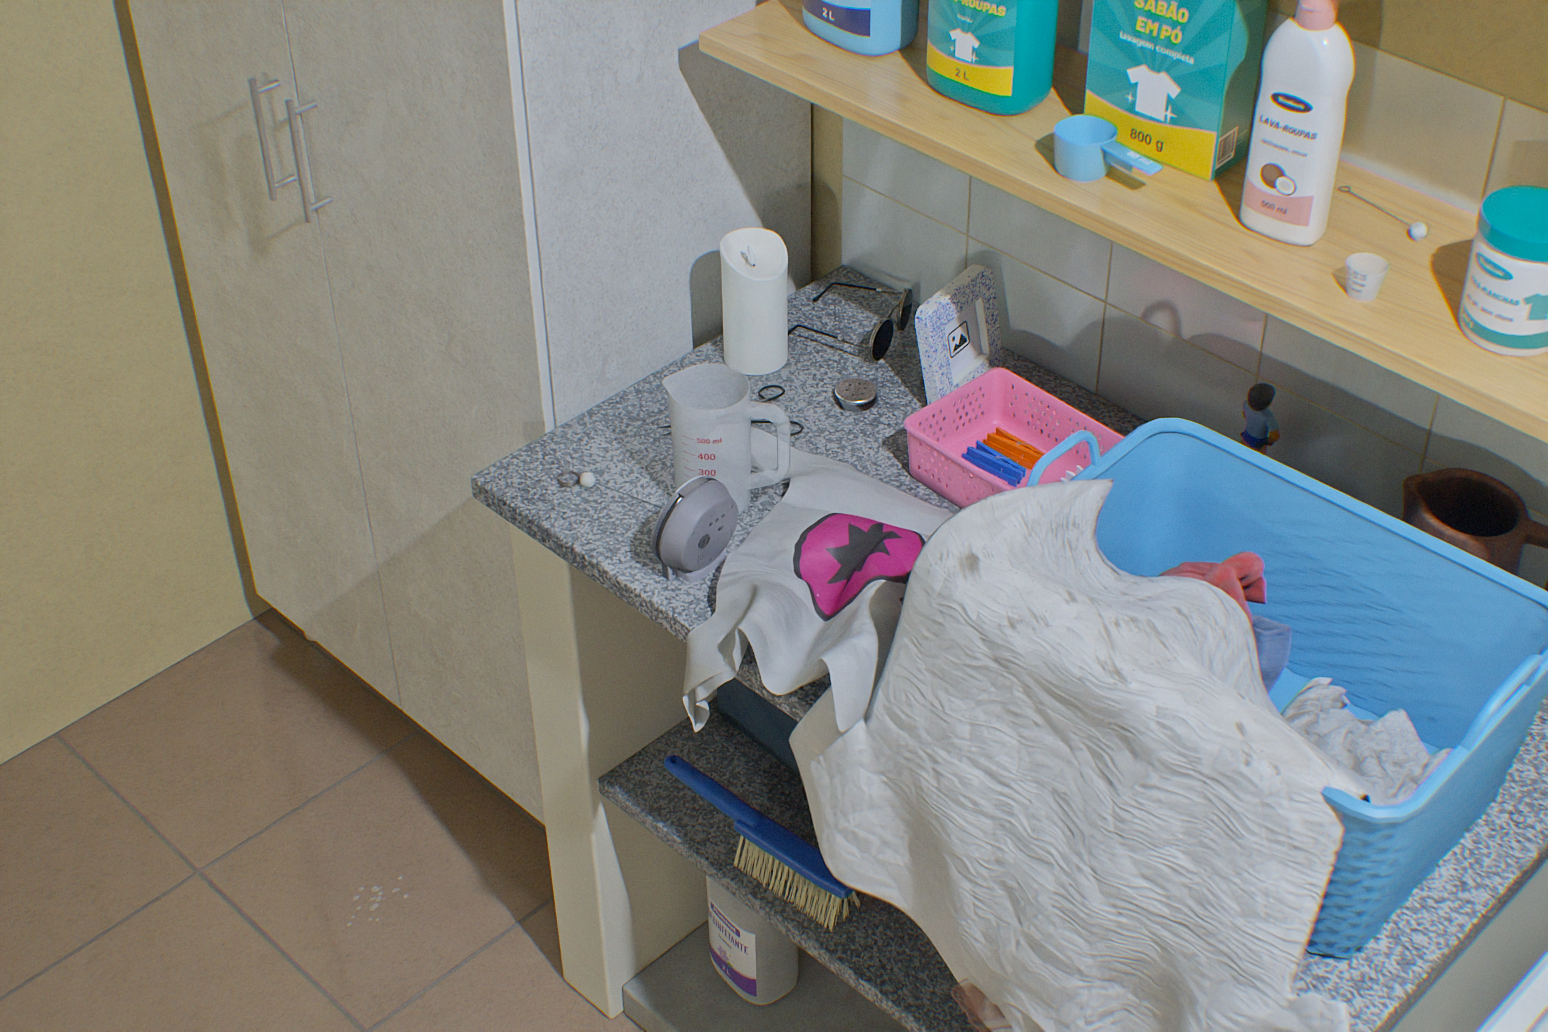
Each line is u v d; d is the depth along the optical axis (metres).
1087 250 2.295
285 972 2.866
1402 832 1.635
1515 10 1.794
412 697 3.059
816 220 2.608
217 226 2.796
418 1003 2.824
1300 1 1.751
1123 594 1.889
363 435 2.769
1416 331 1.769
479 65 2.163
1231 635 1.856
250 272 2.788
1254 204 1.872
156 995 2.837
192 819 3.086
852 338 2.475
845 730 1.958
